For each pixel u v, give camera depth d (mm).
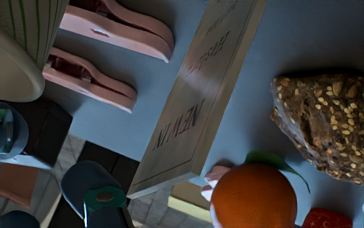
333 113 316
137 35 347
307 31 300
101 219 179
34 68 156
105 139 673
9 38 144
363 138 315
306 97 333
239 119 454
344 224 588
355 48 296
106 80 474
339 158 332
